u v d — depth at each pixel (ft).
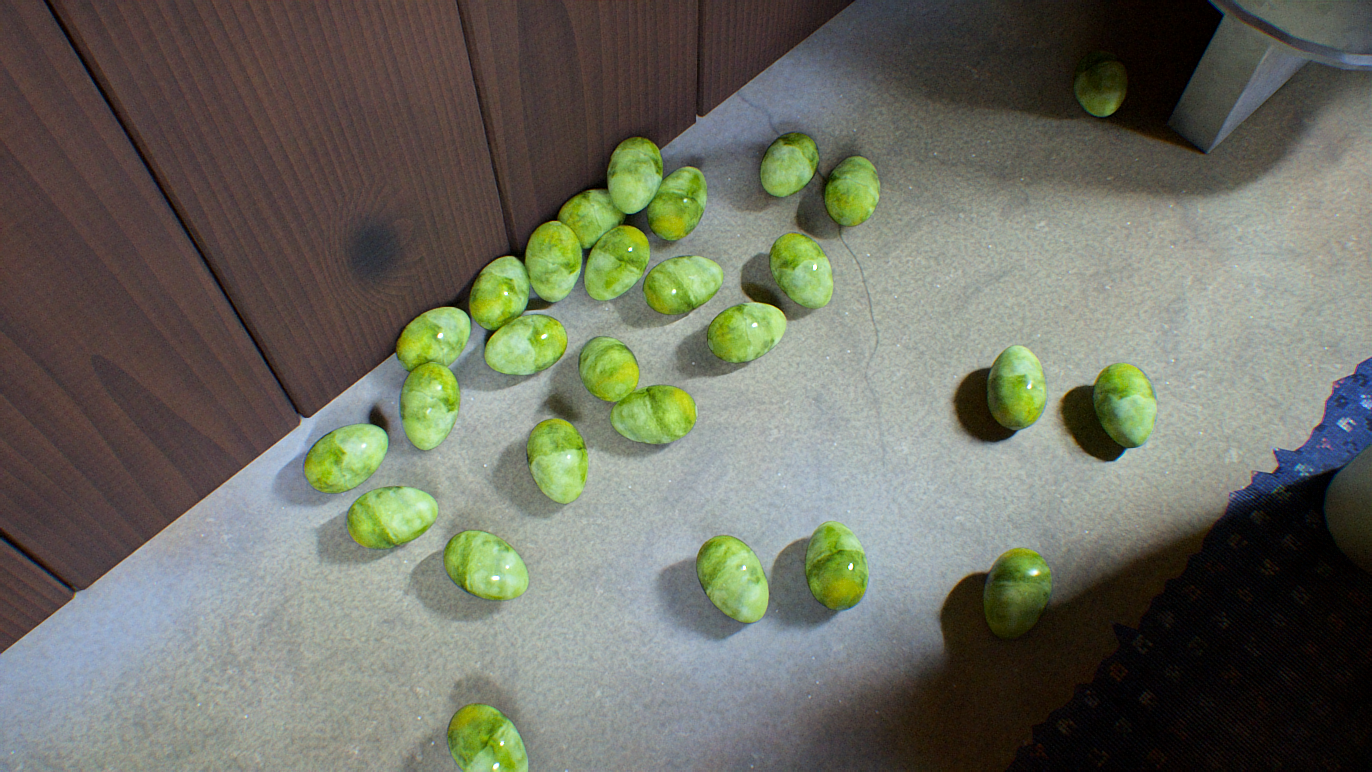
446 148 2.672
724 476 2.942
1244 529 2.866
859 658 2.759
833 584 2.703
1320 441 2.958
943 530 2.883
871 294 3.147
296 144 2.342
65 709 2.722
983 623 2.790
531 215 3.094
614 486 2.933
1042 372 2.928
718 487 2.931
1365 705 2.696
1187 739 2.668
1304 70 3.437
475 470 2.953
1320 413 3.001
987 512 2.901
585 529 2.889
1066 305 3.130
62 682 2.747
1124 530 2.880
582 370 2.941
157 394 2.546
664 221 3.127
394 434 2.993
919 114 3.382
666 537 2.880
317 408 2.999
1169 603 2.795
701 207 3.157
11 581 2.621
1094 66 3.287
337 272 2.695
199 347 2.540
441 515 2.906
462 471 2.952
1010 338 3.092
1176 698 2.705
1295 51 2.865
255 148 2.274
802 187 3.206
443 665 2.758
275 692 2.735
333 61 2.265
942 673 2.744
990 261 3.186
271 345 2.704
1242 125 3.360
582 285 3.163
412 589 2.831
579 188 3.169
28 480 2.446
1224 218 3.236
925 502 2.912
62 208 2.057
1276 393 3.024
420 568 2.852
